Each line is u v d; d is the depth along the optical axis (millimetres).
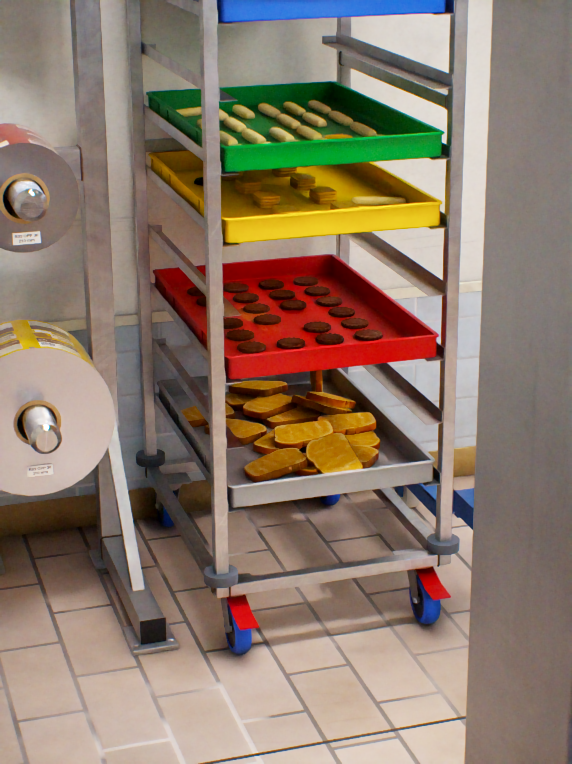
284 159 2685
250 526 3509
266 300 3234
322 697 2824
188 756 2650
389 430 3178
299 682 2874
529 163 745
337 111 3183
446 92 2777
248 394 3354
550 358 746
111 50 3197
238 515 3565
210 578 2884
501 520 823
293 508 3599
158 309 3408
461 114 2741
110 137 3255
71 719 2761
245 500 2875
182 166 3253
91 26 2966
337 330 3041
